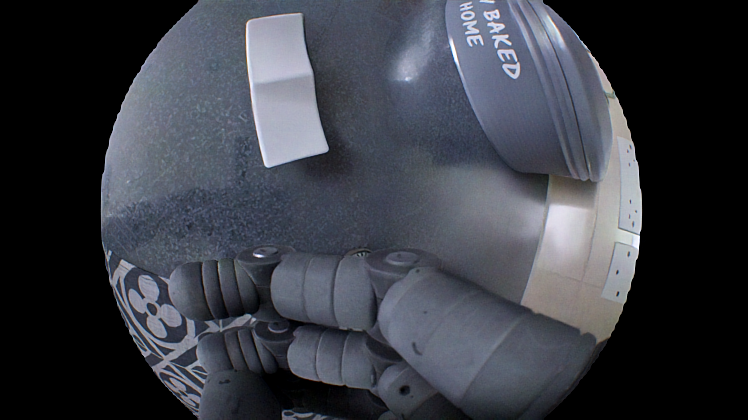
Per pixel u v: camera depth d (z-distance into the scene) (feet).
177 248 0.325
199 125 0.318
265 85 0.336
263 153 0.365
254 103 0.342
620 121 0.501
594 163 0.410
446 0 0.532
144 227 0.281
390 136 0.508
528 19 0.295
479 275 0.767
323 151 0.407
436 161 0.583
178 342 0.319
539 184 0.952
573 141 0.421
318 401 0.179
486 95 0.556
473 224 0.697
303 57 0.365
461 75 0.579
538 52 0.339
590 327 0.626
